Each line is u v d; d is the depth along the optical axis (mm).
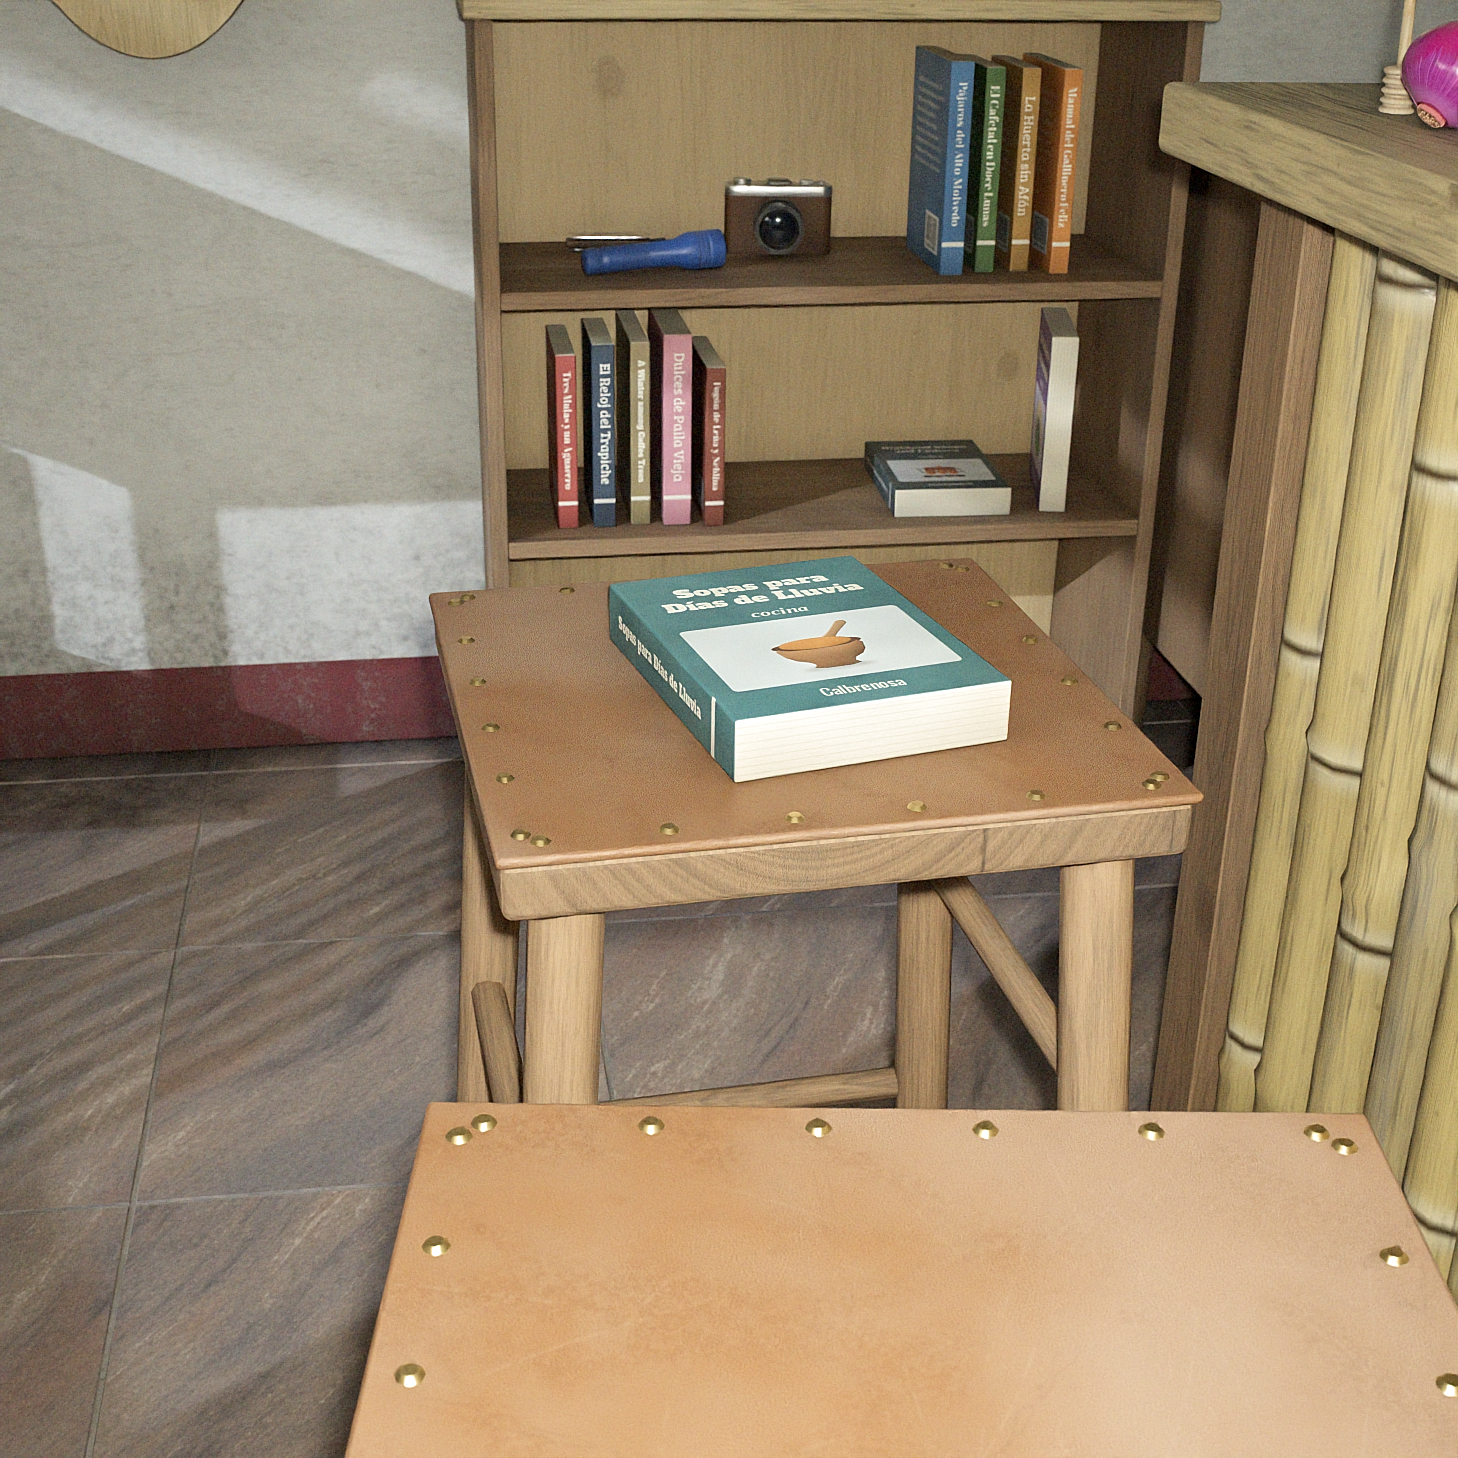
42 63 2278
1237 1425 580
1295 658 1287
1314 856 1269
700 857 916
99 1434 1533
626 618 1092
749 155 2435
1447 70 1057
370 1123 1909
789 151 2440
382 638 2637
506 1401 586
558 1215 665
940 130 2249
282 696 2649
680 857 914
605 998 2117
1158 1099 1550
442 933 2239
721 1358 604
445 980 2145
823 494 2474
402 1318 618
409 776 2597
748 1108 722
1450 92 1061
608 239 2373
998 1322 620
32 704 2600
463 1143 701
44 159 2323
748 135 2424
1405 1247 655
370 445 2526
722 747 971
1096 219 2492
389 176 2392
